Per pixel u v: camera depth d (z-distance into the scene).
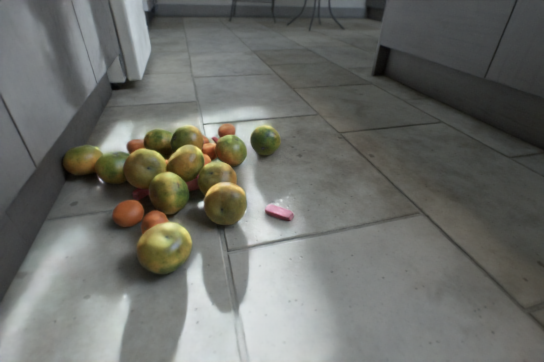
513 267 0.492
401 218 0.591
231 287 0.445
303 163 0.751
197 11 3.443
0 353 0.354
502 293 0.449
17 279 0.440
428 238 0.542
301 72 1.508
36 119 0.435
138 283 0.442
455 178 0.716
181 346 0.368
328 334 0.387
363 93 1.253
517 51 0.831
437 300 0.435
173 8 3.359
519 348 0.381
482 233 0.558
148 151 0.576
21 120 0.396
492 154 0.828
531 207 0.630
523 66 0.821
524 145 0.884
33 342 0.366
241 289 0.439
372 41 2.421
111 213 0.569
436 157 0.802
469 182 0.703
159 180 0.533
